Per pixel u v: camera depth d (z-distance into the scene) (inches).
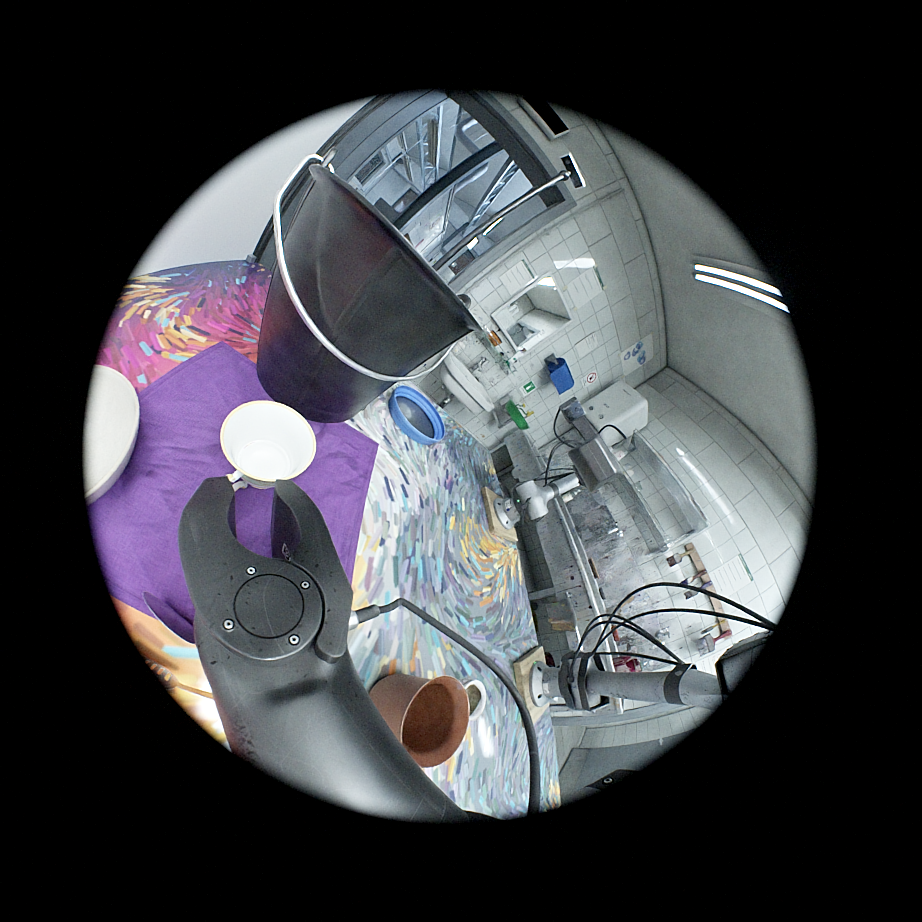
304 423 7.26
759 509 19.24
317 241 3.87
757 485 21.31
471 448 29.13
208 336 6.25
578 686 8.38
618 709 15.27
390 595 8.86
